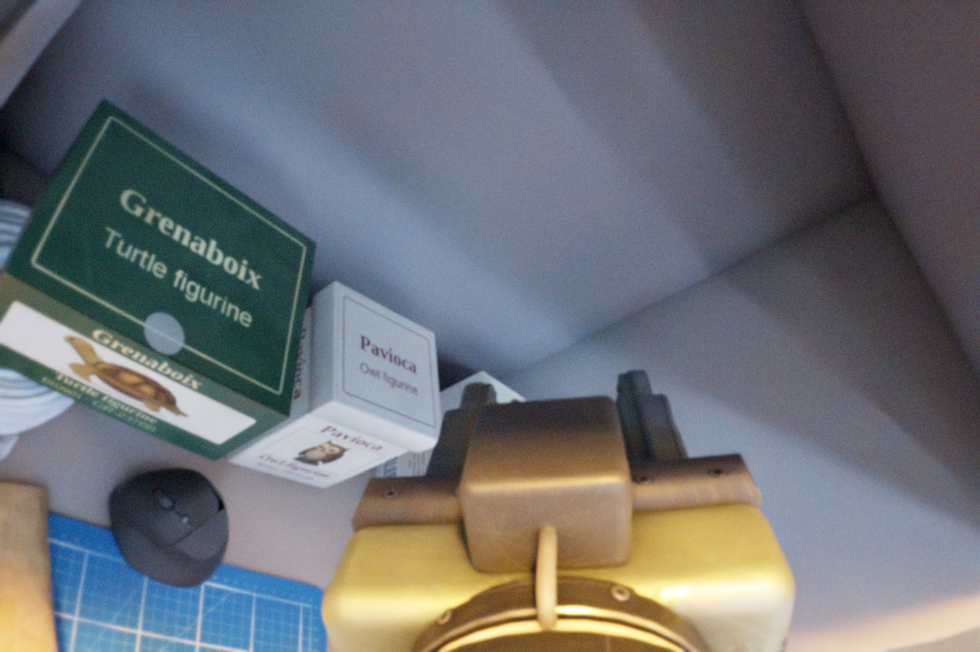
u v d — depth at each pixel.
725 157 0.568
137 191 0.353
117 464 0.468
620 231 0.639
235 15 0.421
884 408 0.525
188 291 0.358
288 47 0.448
